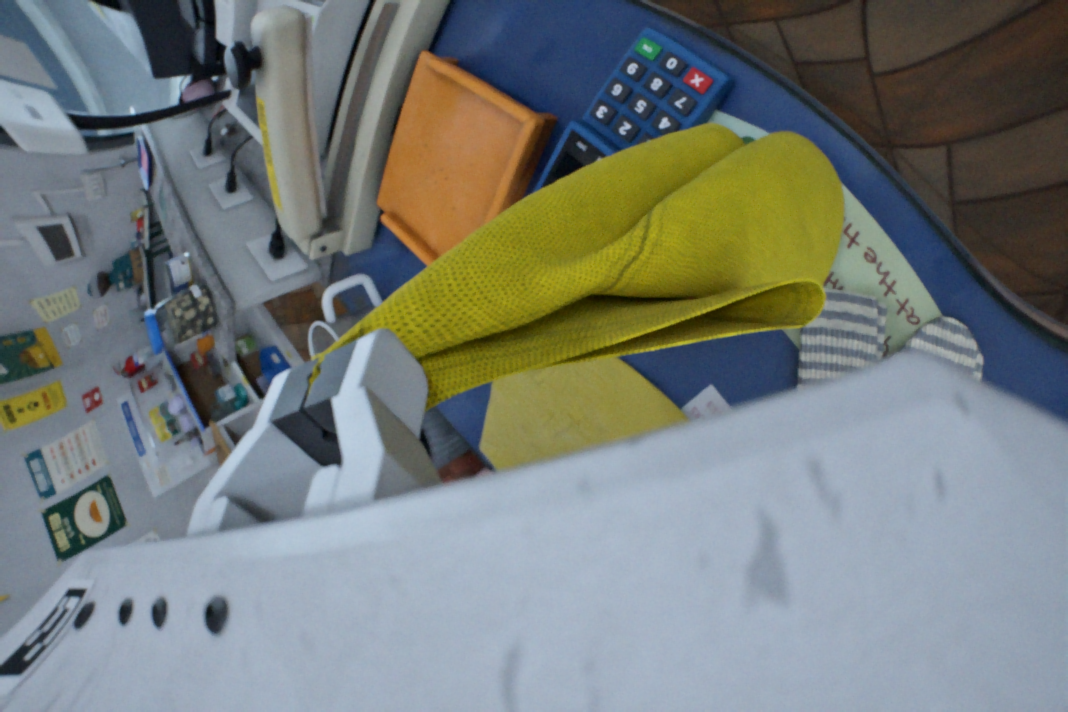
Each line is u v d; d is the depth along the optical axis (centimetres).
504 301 13.6
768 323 18.0
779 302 18.7
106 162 212.7
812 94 94.4
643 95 35.6
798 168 23.1
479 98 44.8
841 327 35.3
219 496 8.9
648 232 16.3
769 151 22.4
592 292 15.7
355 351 9.8
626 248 15.9
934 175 80.4
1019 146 69.9
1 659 7.8
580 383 56.5
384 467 7.2
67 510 226.4
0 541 205.4
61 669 6.6
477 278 13.3
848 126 83.5
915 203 27.1
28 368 251.7
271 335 335.7
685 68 32.8
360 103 52.8
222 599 5.6
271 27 33.2
